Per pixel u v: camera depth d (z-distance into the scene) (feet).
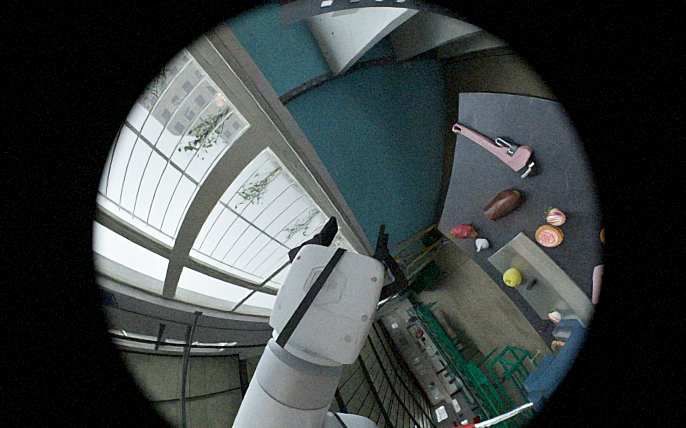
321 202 2.813
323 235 0.538
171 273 1.587
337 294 0.317
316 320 0.271
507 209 0.638
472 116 0.509
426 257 7.515
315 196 2.669
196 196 1.285
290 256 0.497
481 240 1.190
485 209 0.903
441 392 36.902
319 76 0.837
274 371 0.167
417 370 54.391
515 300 0.896
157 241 1.114
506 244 0.868
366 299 0.304
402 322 77.434
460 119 0.617
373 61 0.794
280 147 1.622
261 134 1.317
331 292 0.321
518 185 0.504
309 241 0.535
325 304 0.300
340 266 0.369
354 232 3.455
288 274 0.370
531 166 0.316
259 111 1.064
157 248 1.123
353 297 0.308
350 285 0.329
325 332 0.253
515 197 0.522
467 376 5.870
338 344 0.237
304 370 0.186
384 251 0.454
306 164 1.740
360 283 0.332
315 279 0.349
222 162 1.259
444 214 1.776
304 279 0.349
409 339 65.530
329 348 0.232
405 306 26.611
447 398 32.883
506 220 0.773
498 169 0.611
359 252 5.147
